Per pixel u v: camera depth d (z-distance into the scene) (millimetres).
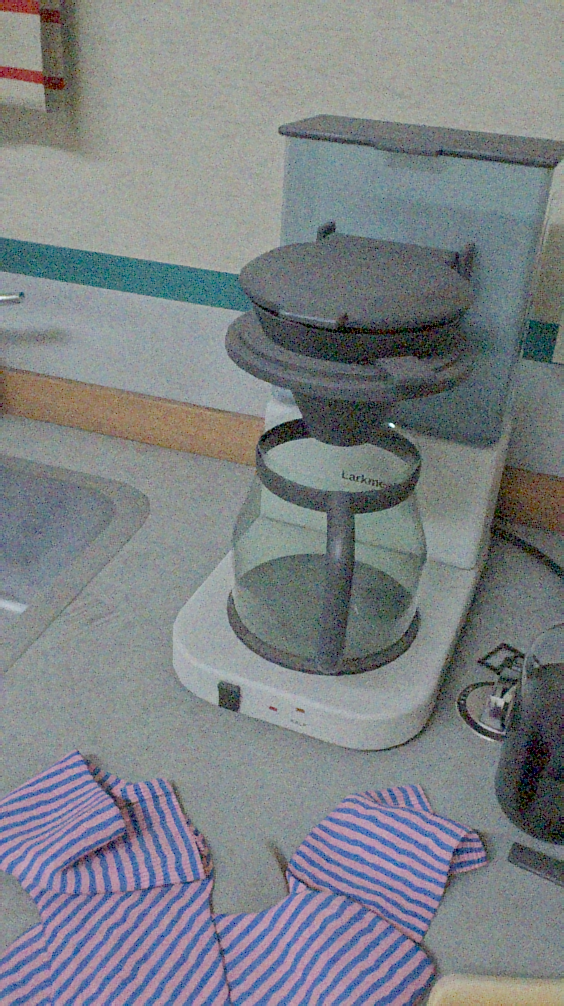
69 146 798
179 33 721
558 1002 383
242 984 417
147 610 664
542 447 785
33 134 804
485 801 525
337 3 673
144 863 460
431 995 379
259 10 693
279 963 426
